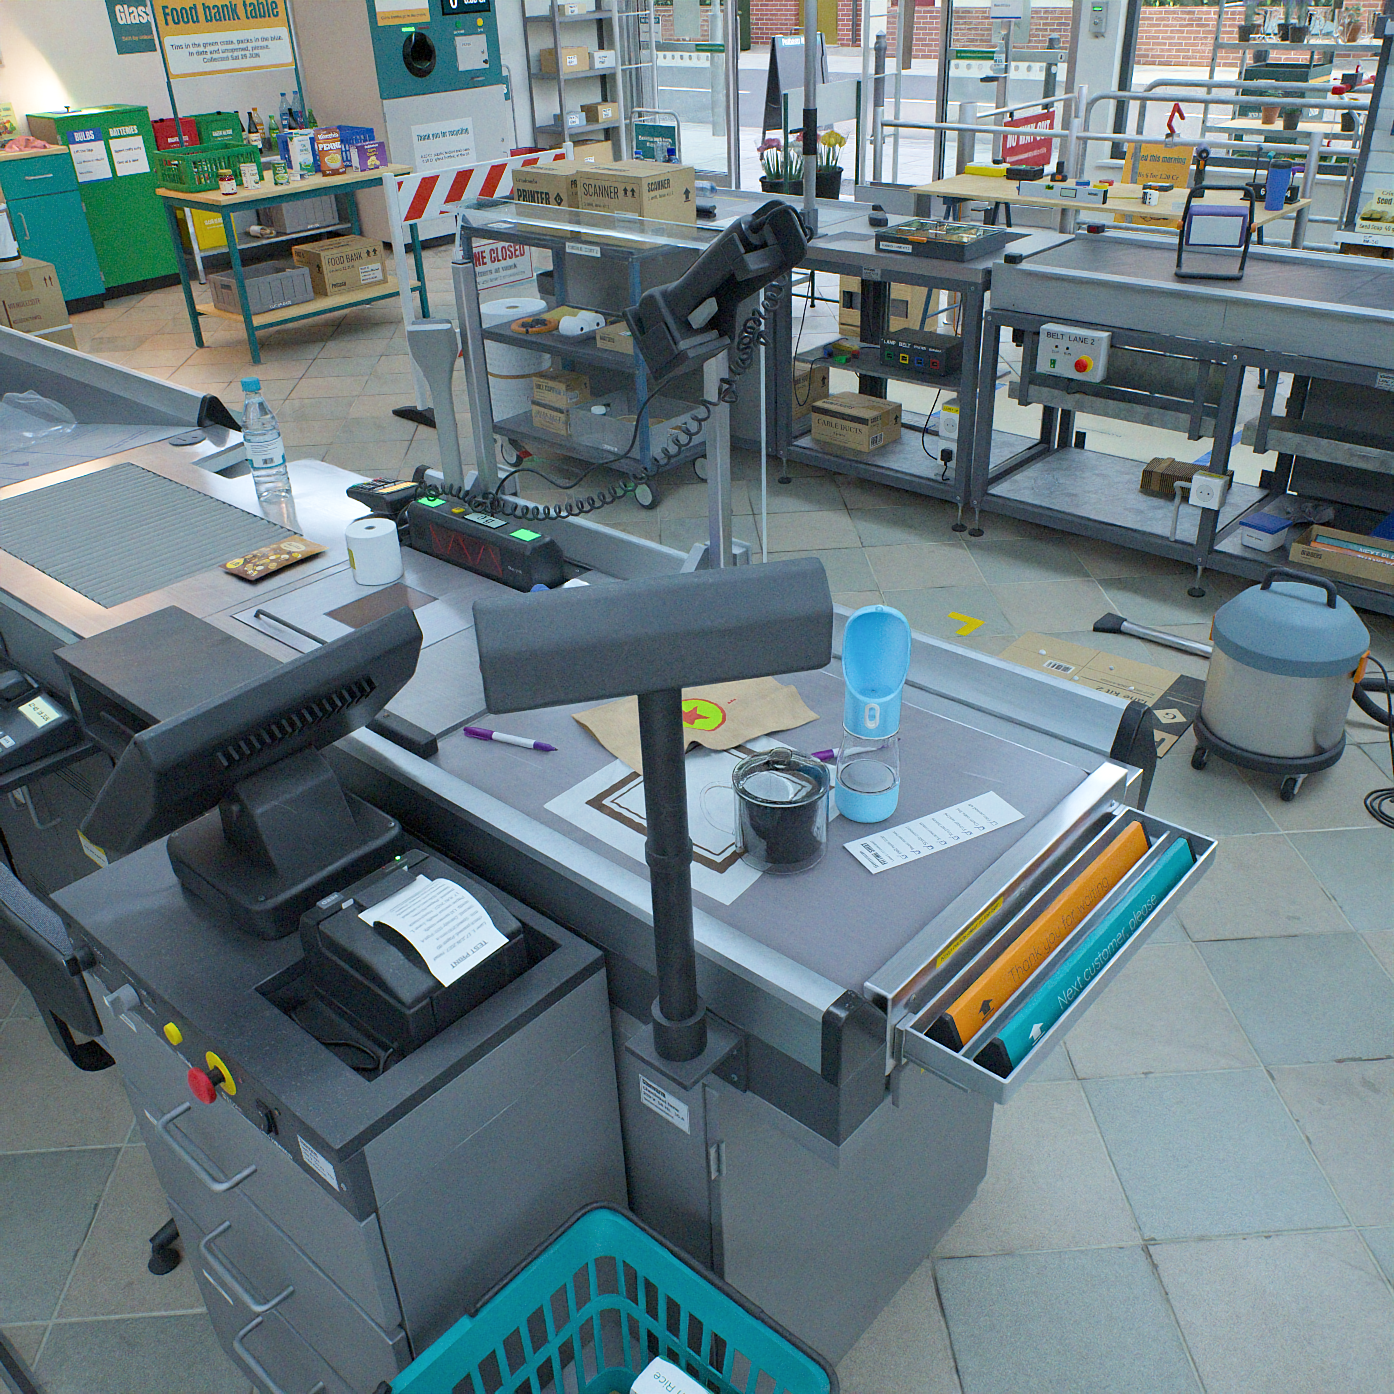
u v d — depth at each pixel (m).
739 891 1.334
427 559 2.089
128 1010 1.333
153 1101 1.485
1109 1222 2.035
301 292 6.665
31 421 3.264
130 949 1.322
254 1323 1.561
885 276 4.155
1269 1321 1.882
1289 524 3.785
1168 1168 2.118
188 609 1.960
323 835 1.360
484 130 8.752
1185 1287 1.933
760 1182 1.432
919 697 1.660
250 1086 1.199
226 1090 1.253
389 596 1.976
